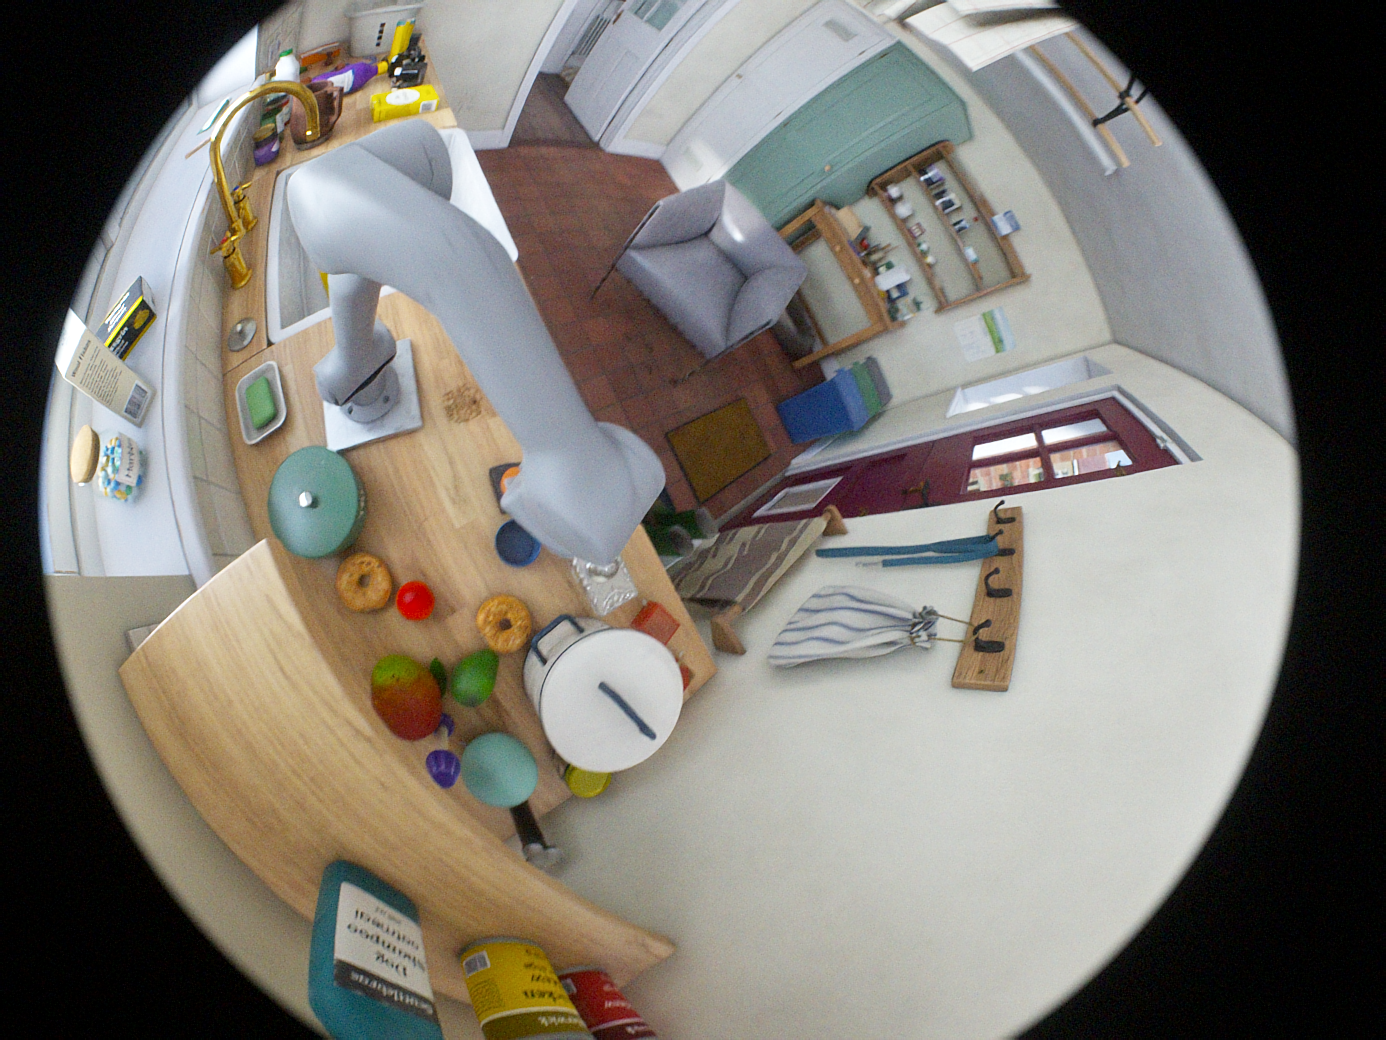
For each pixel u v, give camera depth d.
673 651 0.665
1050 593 0.368
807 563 0.984
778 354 2.488
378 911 0.067
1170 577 0.162
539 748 0.498
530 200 1.524
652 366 1.838
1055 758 0.174
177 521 0.126
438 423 0.486
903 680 0.445
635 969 0.161
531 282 1.504
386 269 0.092
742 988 0.126
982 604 0.448
